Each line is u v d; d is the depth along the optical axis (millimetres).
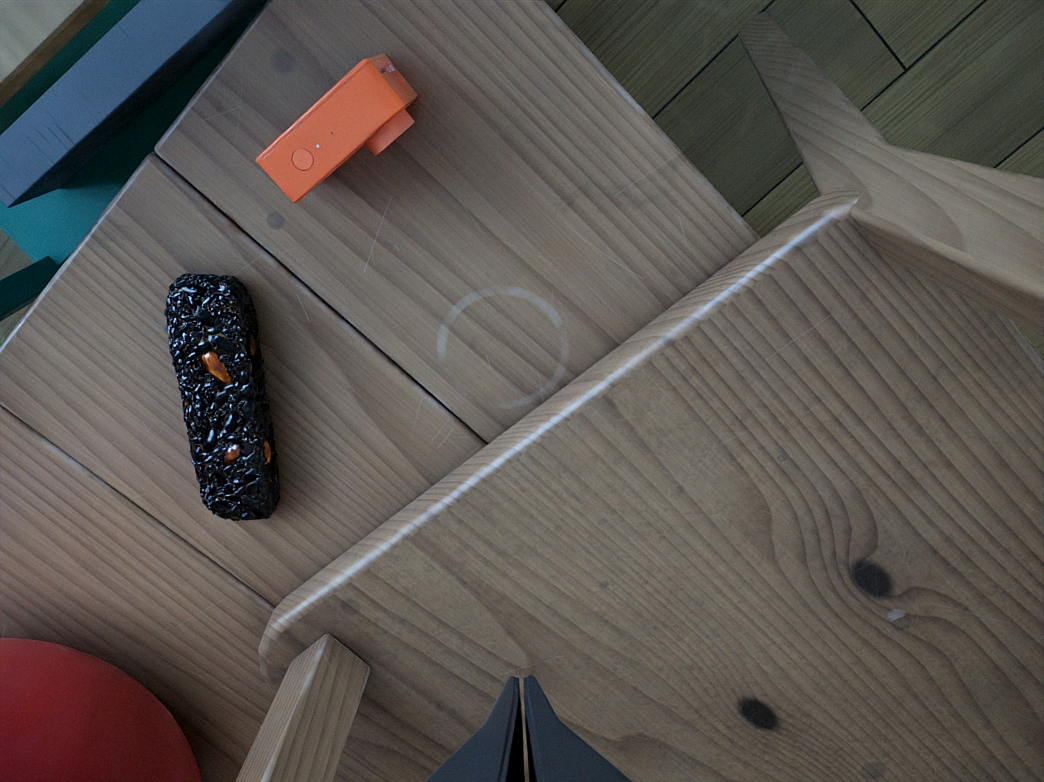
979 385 357
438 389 399
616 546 398
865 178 338
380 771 468
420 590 413
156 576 451
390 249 371
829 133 402
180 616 462
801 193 1094
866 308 345
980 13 999
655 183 355
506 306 380
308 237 370
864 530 390
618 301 377
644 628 418
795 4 1002
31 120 843
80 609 462
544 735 170
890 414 365
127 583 453
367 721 451
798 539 393
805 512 387
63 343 395
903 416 365
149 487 427
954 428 366
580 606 414
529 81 340
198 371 374
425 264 373
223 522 435
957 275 265
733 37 1019
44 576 453
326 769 370
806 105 457
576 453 378
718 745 449
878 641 416
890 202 308
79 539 442
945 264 267
